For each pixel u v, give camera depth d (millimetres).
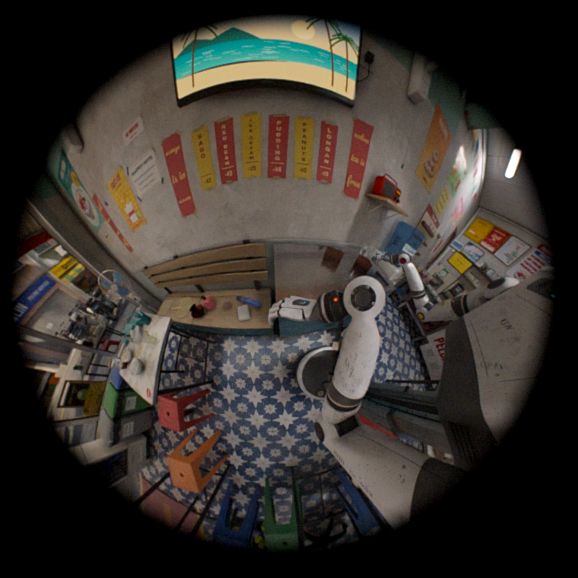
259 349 959
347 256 678
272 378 749
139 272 476
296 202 426
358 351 95
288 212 471
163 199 204
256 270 791
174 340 810
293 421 406
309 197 403
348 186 323
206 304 706
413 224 386
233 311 791
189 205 309
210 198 327
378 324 1083
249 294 915
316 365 660
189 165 145
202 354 807
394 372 542
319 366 652
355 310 112
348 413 60
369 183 275
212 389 555
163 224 312
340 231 569
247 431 288
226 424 301
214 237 516
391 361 663
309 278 504
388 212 388
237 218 459
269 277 871
